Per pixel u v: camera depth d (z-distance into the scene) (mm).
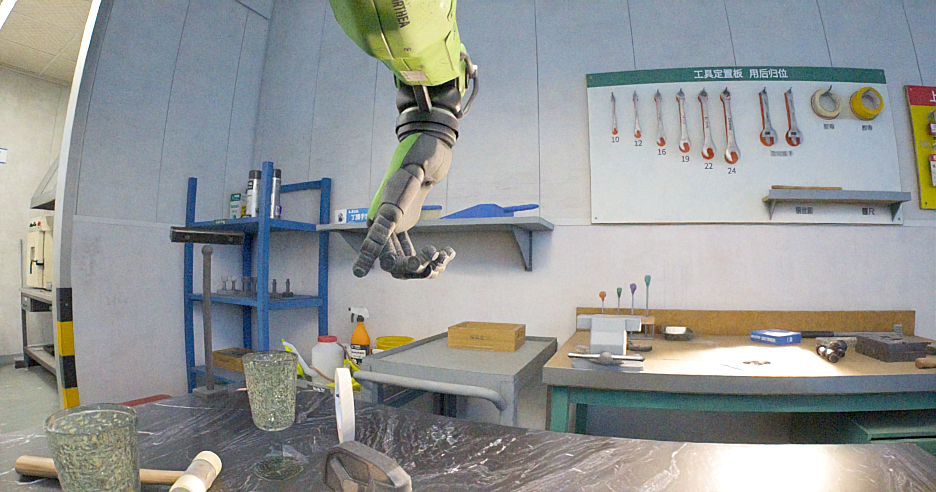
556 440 677
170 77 1681
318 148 2029
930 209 1033
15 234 2890
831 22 1164
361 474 275
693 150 1373
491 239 1675
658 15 1429
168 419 648
